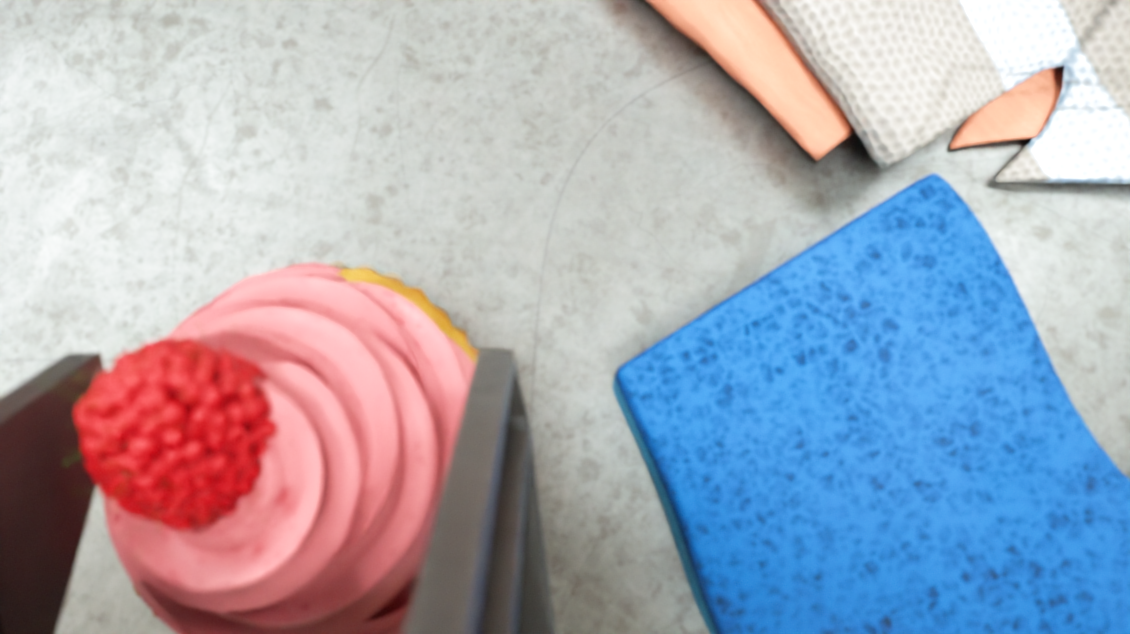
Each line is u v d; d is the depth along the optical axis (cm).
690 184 16.3
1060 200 15.9
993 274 12.9
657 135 16.5
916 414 12.6
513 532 8.5
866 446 12.5
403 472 10.1
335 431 9.4
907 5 14.7
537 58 16.9
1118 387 15.2
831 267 13.1
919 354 12.7
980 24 15.3
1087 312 15.4
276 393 8.9
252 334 10.0
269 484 8.8
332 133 16.8
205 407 8.1
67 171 16.8
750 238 16.0
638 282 15.9
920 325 12.8
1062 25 15.6
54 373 10.1
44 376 10.0
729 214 16.1
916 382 12.7
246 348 10.0
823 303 12.9
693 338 12.9
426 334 11.5
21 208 16.7
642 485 15.2
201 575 9.0
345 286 11.5
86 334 16.2
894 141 14.4
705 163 16.3
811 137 15.5
